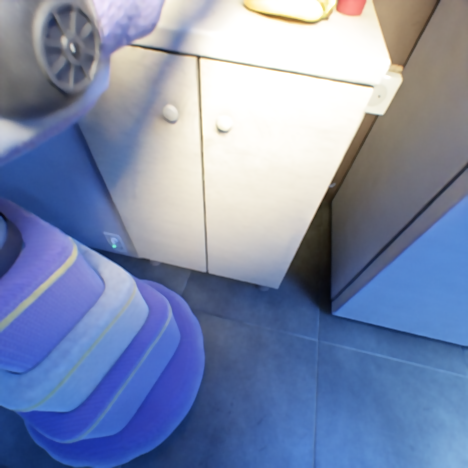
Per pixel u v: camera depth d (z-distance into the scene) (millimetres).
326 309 1151
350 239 1053
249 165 612
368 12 532
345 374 1006
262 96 480
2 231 333
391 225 757
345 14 509
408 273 745
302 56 413
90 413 515
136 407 731
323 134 513
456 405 972
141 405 756
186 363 828
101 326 460
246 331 1073
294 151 557
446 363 1055
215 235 875
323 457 859
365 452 874
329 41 425
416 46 845
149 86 511
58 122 176
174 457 834
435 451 889
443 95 644
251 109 504
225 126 516
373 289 855
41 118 149
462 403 977
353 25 479
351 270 975
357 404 952
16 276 332
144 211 853
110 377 552
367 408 947
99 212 972
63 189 904
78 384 475
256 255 919
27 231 370
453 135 575
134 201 821
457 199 524
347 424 915
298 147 547
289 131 523
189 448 849
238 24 441
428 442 902
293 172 601
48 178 872
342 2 502
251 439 873
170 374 806
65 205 984
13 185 951
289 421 909
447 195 553
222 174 653
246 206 727
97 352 485
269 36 419
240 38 413
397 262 717
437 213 572
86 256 527
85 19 125
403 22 843
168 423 765
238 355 1019
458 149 550
